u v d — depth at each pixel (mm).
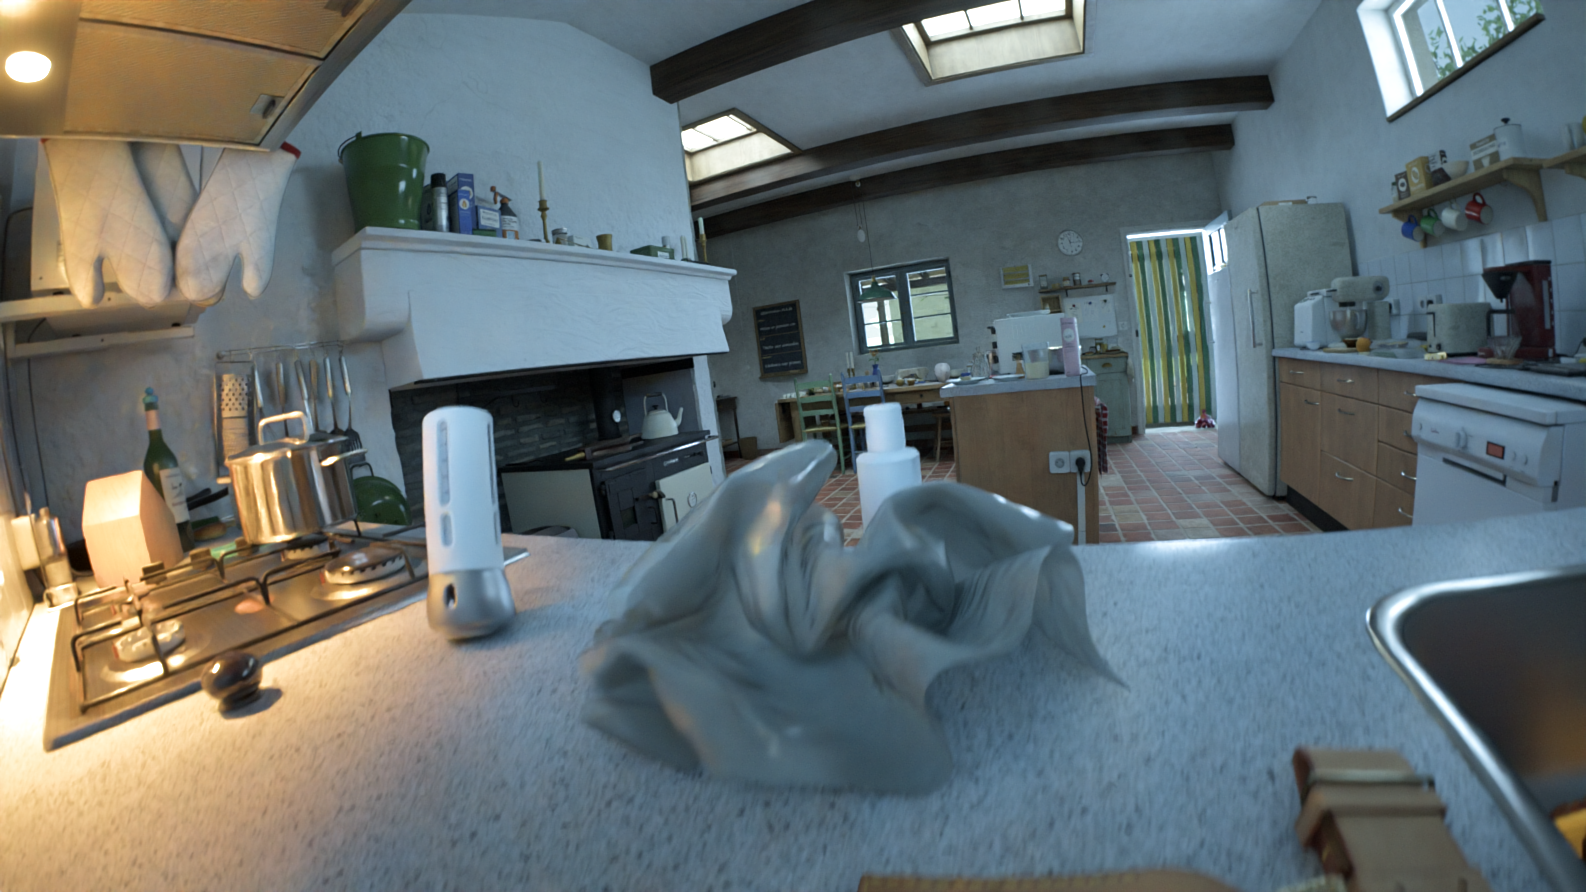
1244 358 3082
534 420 2782
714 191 4958
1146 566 355
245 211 694
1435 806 91
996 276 5857
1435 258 1610
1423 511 1119
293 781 204
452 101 1770
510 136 2031
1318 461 2196
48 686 238
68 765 168
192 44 403
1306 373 2277
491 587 378
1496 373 878
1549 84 698
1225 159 4269
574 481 2304
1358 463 1786
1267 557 321
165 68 414
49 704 212
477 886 157
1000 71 3211
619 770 228
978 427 2365
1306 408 2312
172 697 263
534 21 2090
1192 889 115
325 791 201
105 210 482
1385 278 1884
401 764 228
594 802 206
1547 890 51
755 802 202
